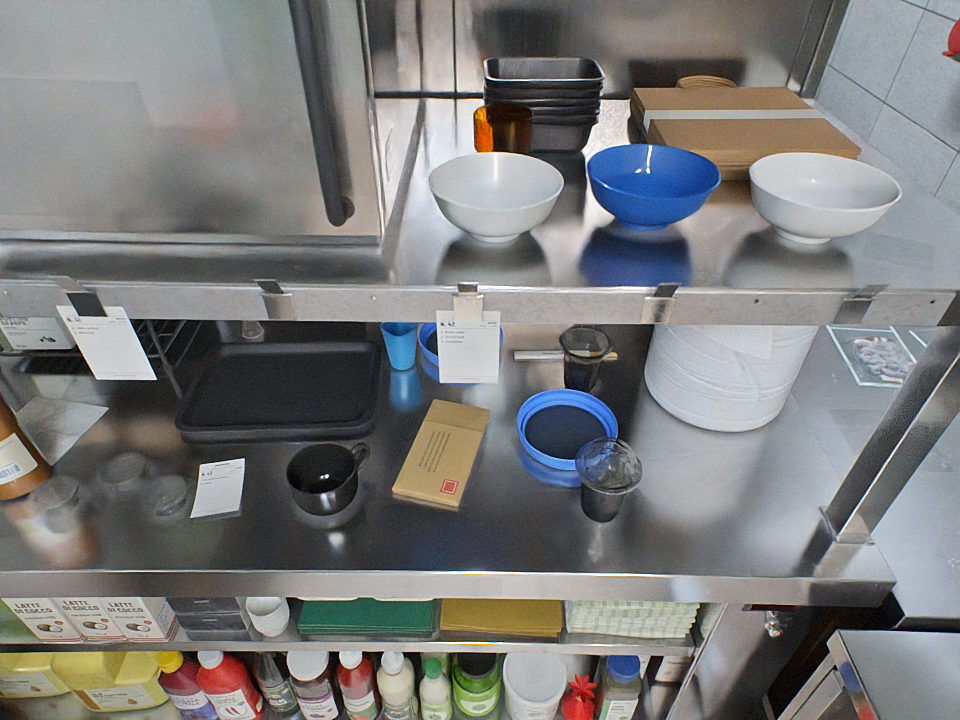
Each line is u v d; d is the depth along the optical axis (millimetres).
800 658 1420
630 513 1003
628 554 946
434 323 1365
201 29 561
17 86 597
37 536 970
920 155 1806
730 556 945
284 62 577
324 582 941
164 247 734
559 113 905
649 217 718
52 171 650
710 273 696
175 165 643
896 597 964
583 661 1497
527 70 961
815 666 1433
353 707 1324
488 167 794
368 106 605
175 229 690
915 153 1826
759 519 996
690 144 874
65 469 1070
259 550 949
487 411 1160
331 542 960
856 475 921
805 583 924
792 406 1193
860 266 706
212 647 1156
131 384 1234
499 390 1224
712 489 1041
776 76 1144
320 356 1298
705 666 1149
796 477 1062
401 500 1020
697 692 1221
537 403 1175
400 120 818
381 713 1409
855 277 689
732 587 935
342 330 1371
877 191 742
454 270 699
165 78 589
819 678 997
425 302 685
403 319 701
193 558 939
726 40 1106
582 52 1120
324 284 677
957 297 678
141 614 1077
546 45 1113
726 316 693
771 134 901
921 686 866
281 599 1135
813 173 792
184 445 1111
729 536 971
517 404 1194
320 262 711
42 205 675
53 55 578
